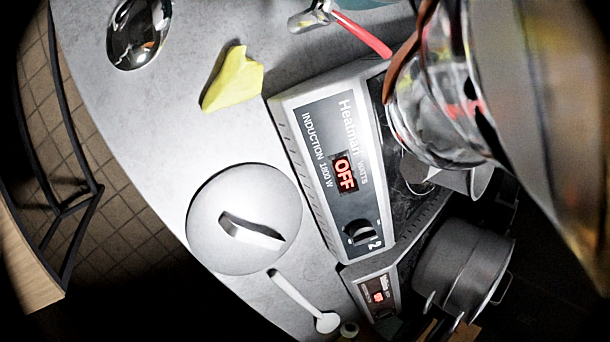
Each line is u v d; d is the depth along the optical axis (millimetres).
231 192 302
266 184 331
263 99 304
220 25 238
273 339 1869
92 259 834
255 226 332
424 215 532
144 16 162
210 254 308
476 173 398
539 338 639
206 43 237
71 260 368
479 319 1055
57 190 662
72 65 145
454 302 434
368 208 364
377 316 608
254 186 319
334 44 340
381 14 375
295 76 320
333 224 370
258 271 373
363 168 325
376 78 272
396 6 391
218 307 1414
